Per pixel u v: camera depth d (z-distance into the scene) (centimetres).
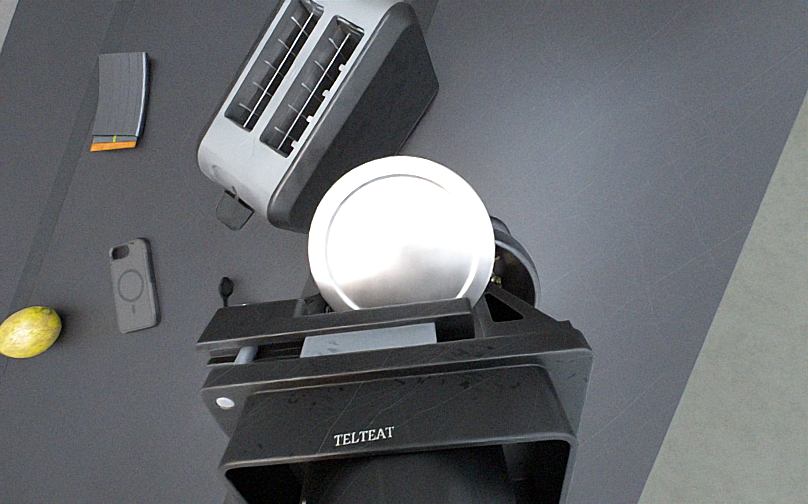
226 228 56.0
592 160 44.5
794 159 105.1
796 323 102.8
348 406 8.7
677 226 42.0
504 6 48.1
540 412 7.9
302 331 10.6
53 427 61.7
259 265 54.3
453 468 7.7
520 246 26.2
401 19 33.3
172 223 58.4
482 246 13.3
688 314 41.3
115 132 60.2
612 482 42.1
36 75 67.4
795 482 100.8
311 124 33.8
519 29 47.5
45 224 64.7
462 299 10.8
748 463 103.5
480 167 47.6
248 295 54.5
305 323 10.9
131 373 58.6
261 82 38.1
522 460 11.5
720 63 42.0
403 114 43.3
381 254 13.4
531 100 46.6
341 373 9.1
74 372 61.3
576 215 44.6
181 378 56.4
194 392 55.7
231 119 37.2
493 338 9.4
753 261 106.0
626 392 42.3
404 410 8.4
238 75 35.9
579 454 43.0
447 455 7.9
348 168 39.9
